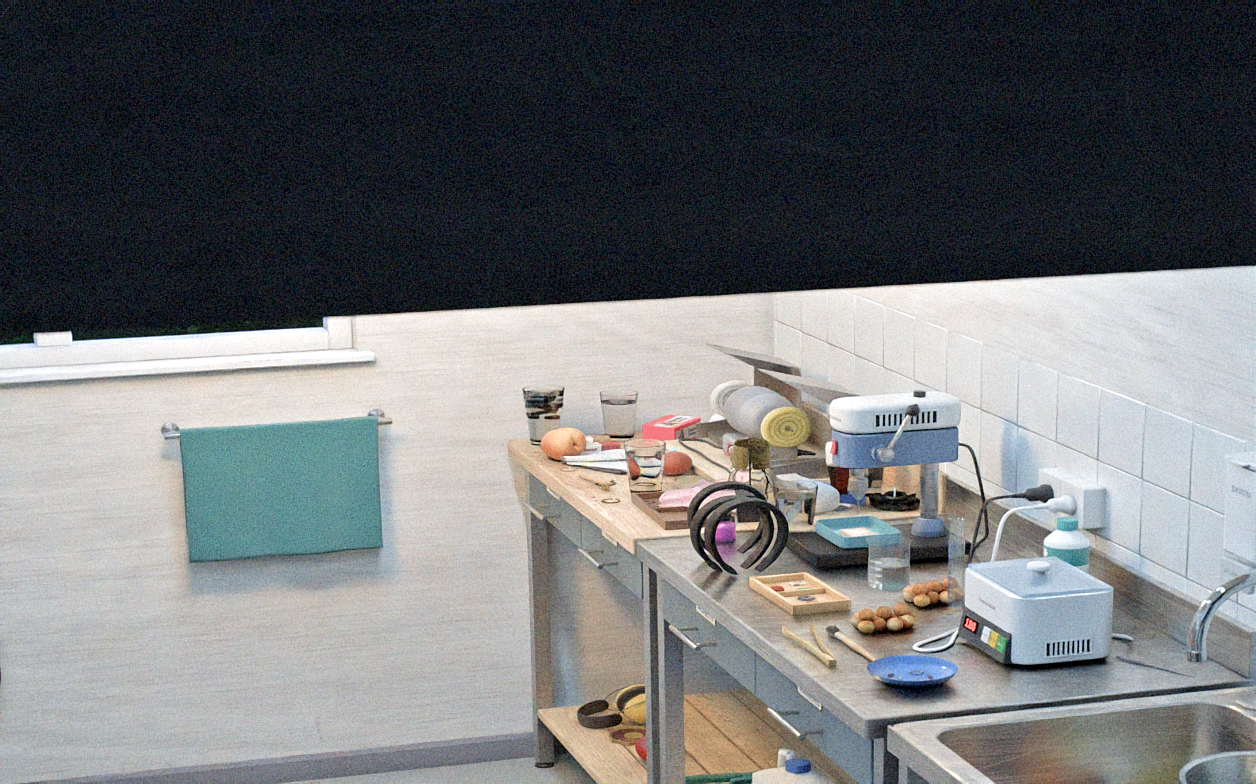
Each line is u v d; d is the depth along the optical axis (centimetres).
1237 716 368.6
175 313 117.8
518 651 574.2
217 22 114.9
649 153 122.1
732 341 569.1
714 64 121.9
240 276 118.2
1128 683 380.9
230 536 539.7
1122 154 129.0
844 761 384.8
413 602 564.2
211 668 555.2
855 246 126.3
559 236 121.9
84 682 548.2
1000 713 367.4
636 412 567.2
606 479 518.1
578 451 534.6
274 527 543.0
